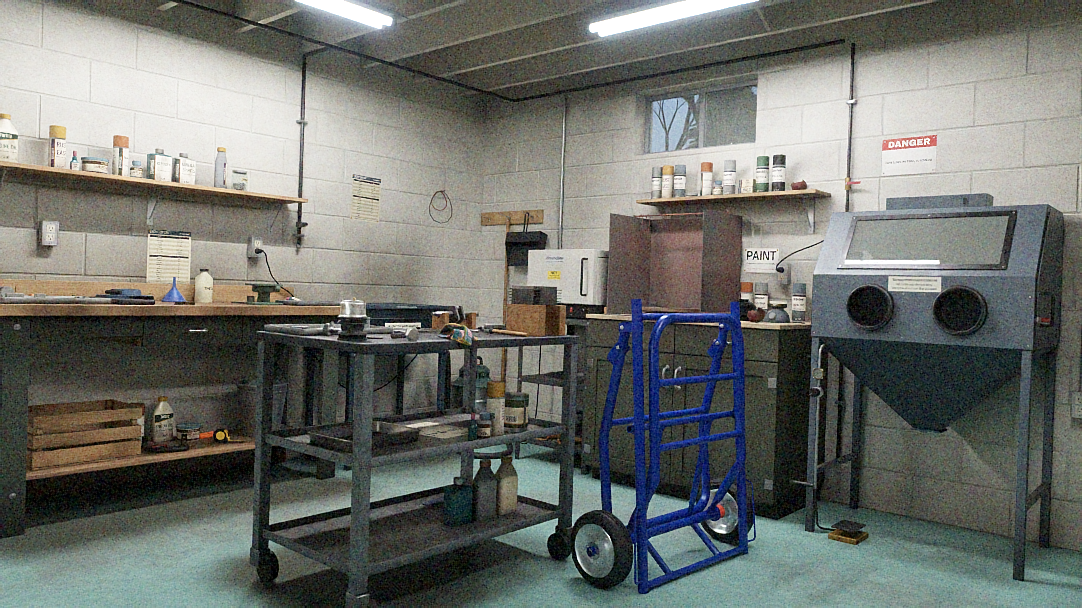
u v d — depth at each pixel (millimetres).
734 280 4243
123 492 3711
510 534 3273
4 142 3344
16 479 3043
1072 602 2727
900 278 3209
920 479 3702
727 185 4243
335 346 2346
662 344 3950
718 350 3212
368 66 4816
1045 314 3044
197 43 4073
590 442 4238
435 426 3015
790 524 3553
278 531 2694
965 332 3023
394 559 2390
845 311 3354
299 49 4513
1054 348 3319
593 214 4994
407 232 5147
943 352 3120
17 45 3469
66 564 2767
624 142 4845
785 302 3809
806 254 4080
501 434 2842
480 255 5655
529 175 5359
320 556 2415
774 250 4191
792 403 3680
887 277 3243
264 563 2638
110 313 3234
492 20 4082
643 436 2701
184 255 4051
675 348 3900
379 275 4988
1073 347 3316
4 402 3005
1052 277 3138
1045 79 3397
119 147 3680
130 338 3446
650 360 2716
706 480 3244
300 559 2895
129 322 3338
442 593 2619
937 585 2847
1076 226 3316
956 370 3129
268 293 3952
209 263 4154
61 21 3596
